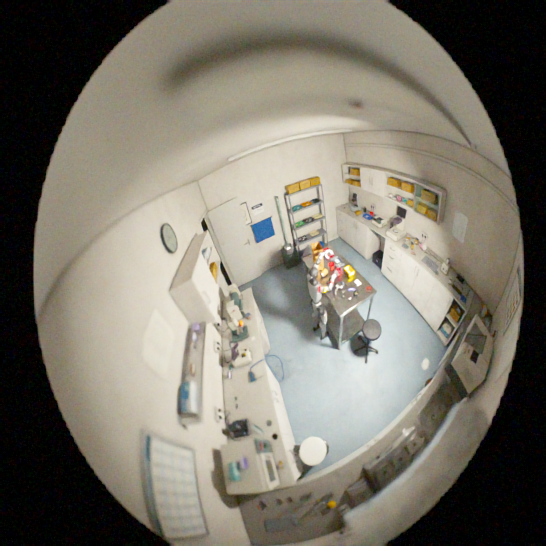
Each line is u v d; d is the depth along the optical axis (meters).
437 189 1.362
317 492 0.628
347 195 4.328
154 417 0.540
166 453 0.443
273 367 2.597
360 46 0.102
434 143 1.131
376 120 1.059
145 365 0.676
